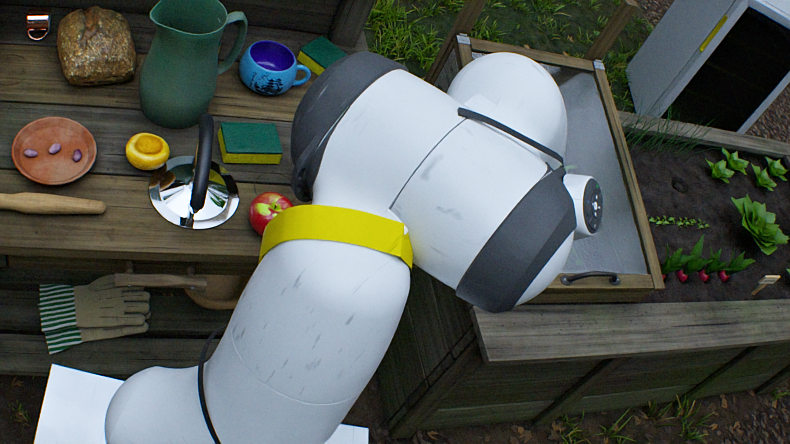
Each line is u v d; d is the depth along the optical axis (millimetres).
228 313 1694
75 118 1197
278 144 1284
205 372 563
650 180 2232
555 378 1964
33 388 1723
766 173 2474
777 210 2419
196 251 1136
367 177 492
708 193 2307
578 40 3665
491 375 1841
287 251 469
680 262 1934
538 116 552
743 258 2050
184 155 1237
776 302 2023
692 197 2253
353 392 514
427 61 3091
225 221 1188
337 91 502
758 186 2466
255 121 1342
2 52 1220
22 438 1635
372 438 2002
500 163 486
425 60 3077
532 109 551
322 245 464
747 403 2596
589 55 1969
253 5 1452
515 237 471
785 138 3973
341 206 494
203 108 1256
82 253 1071
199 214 1171
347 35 1540
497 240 472
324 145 500
